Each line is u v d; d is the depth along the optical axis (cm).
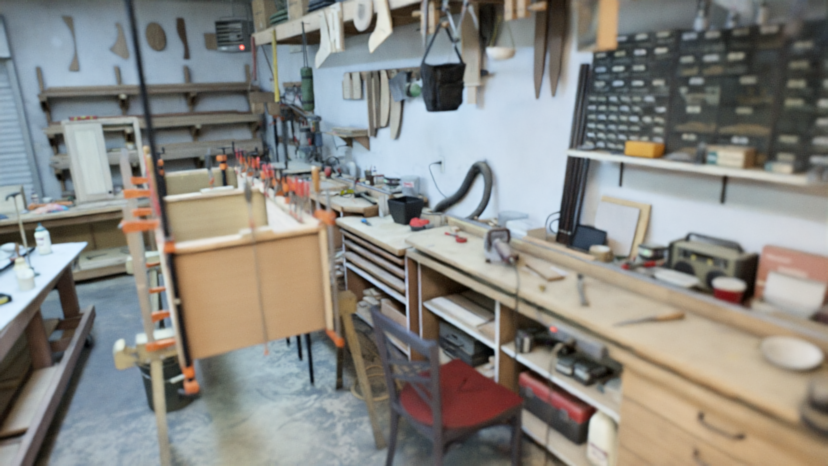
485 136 336.6
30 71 599.8
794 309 184.3
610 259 239.3
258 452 257.9
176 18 662.3
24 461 223.5
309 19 394.1
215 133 717.3
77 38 615.8
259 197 303.1
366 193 405.2
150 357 224.0
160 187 180.9
